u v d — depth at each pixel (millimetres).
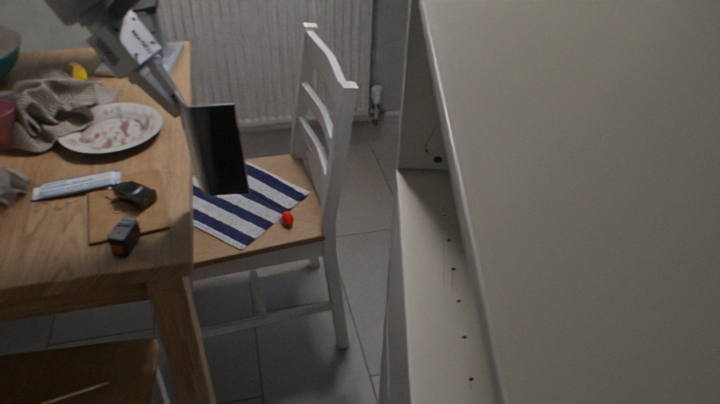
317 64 1409
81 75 1335
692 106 494
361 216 2172
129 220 904
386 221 2151
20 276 860
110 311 1781
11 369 1075
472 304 804
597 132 456
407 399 737
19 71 1412
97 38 832
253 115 2293
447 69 544
